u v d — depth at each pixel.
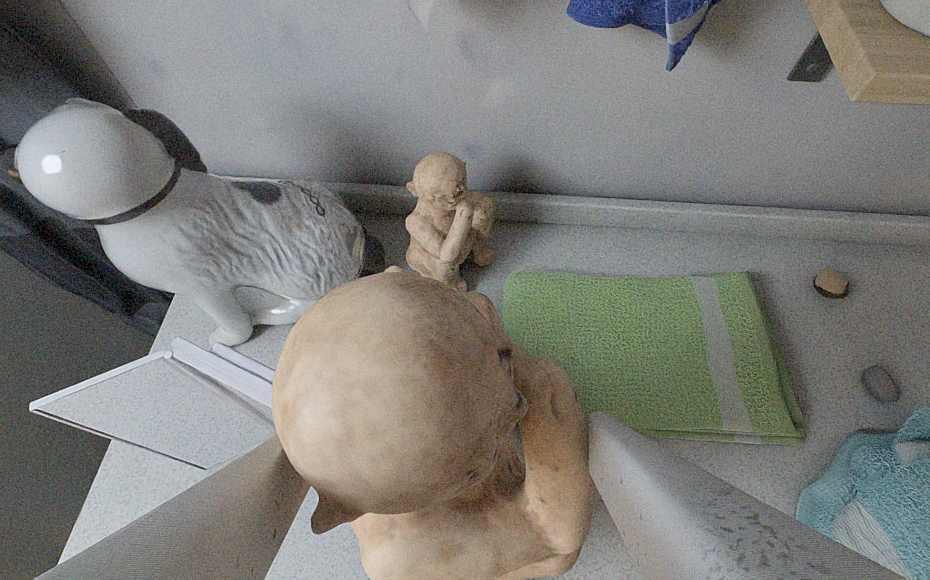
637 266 0.505
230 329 0.437
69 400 0.254
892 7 0.263
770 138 0.436
